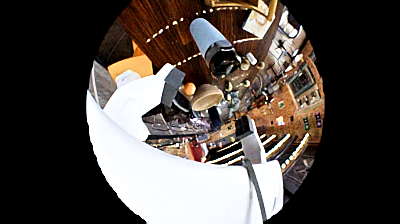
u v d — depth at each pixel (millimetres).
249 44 408
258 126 11201
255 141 66
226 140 13354
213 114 1105
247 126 69
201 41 177
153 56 287
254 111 11382
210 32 164
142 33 171
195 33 197
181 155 7163
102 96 442
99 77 359
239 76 755
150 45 235
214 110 1118
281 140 5824
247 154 71
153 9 117
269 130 8178
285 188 1152
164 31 216
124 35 438
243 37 352
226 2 143
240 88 1058
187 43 311
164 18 170
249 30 294
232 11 206
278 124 6175
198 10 187
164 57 323
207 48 162
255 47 440
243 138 76
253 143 67
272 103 6596
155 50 268
